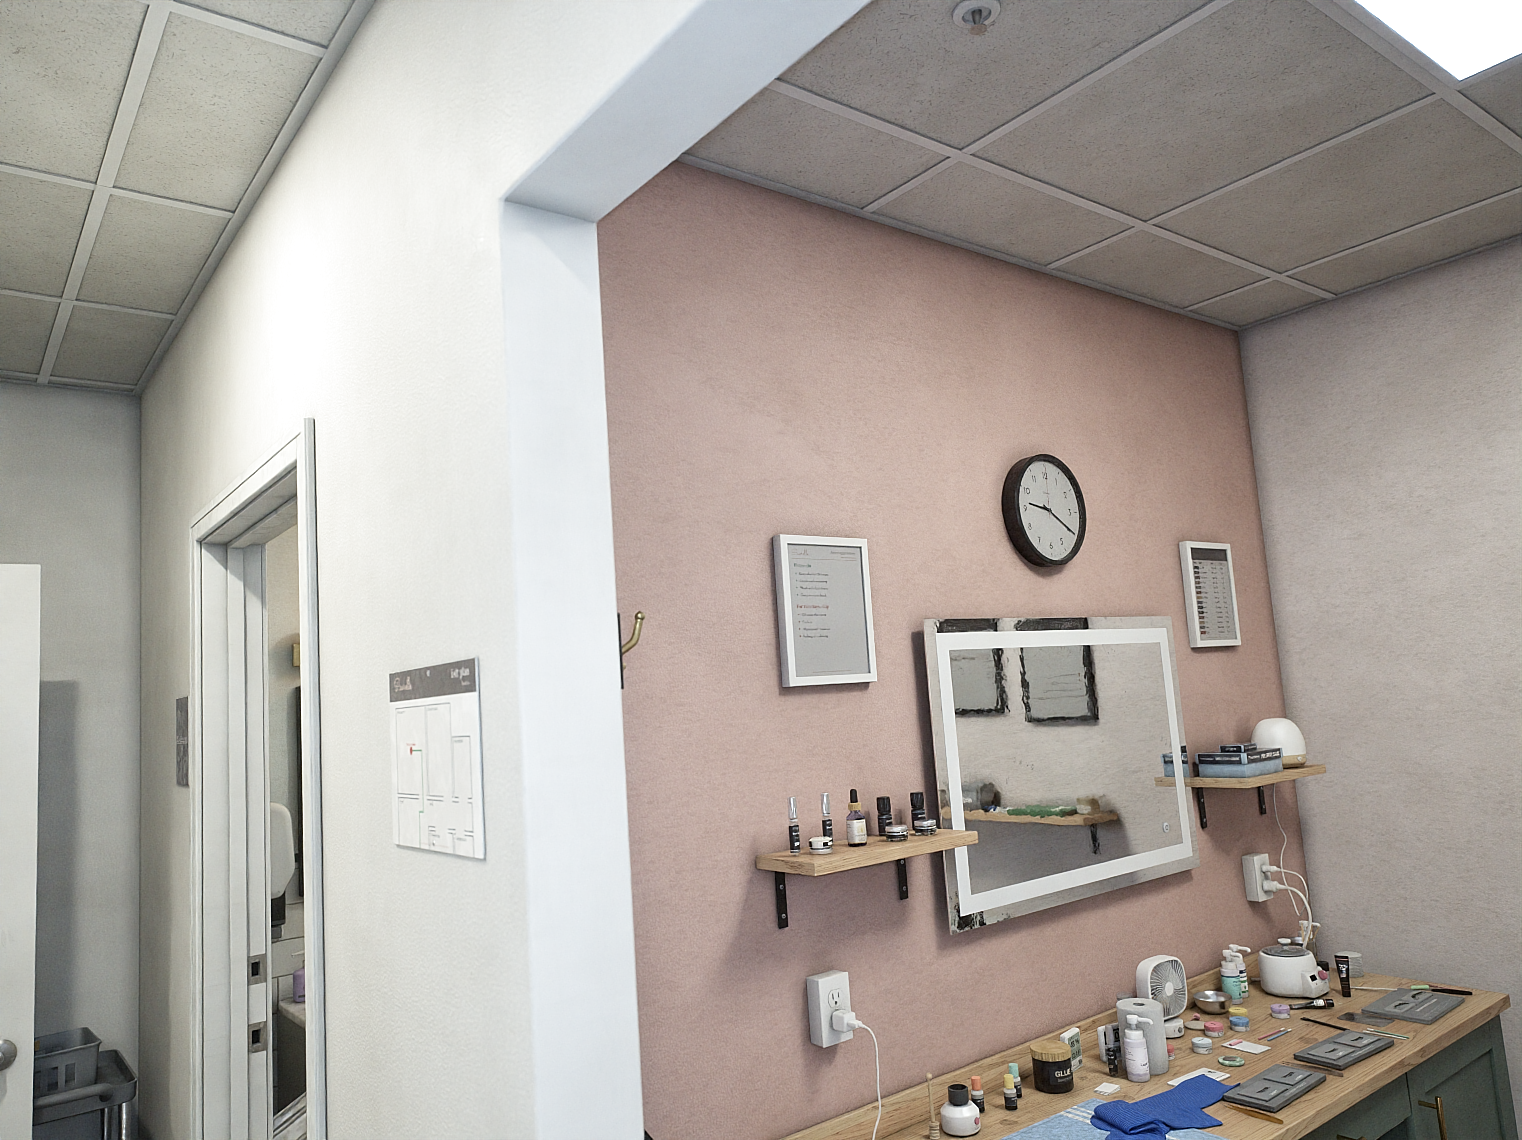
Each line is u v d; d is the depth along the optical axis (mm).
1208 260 2650
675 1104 1709
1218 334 3132
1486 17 1710
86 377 2930
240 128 1786
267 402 1927
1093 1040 2332
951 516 2307
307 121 1749
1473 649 2705
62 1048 2711
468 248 1212
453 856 1213
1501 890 2648
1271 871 2782
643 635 1792
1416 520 2813
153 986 2728
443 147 1277
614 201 1172
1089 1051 2315
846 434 2147
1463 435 2731
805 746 1972
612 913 1116
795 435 2062
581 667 1132
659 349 1893
